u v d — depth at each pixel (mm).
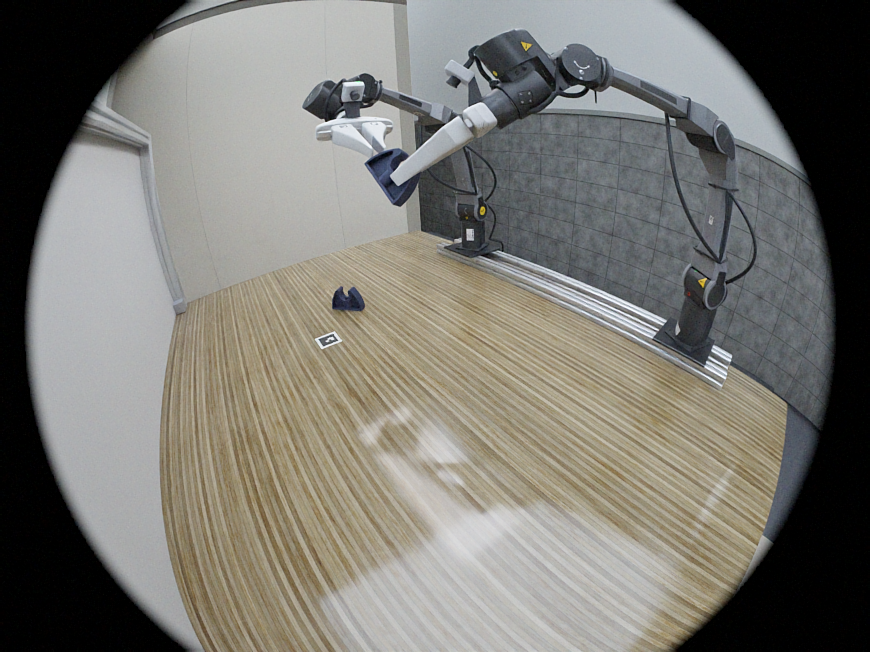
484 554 285
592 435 409
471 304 756
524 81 297
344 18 1370
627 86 287
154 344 552
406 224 2407
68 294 206
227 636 162
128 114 877
